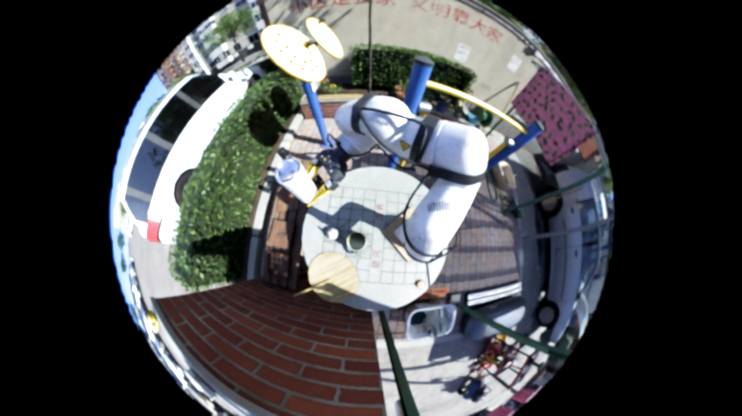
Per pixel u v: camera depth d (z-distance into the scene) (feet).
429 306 3.357
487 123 5.004
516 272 3.869
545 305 2.495
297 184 0.884
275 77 3.521
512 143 1.519
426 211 0.598
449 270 4.099
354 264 1.989
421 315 3.591
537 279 3.592
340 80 5.350
